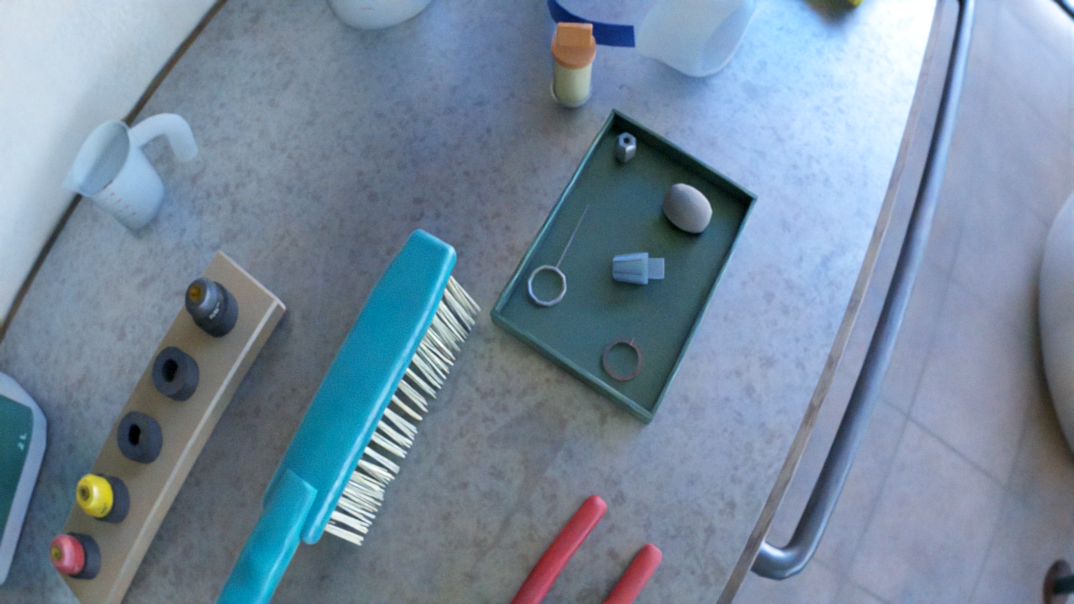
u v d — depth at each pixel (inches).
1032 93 58.88
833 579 44.37
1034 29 62.23
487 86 18.14
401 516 14.59
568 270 16.29
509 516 14.59
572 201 16.87
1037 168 55.69
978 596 42.93
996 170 55.47
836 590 44.08
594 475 14.87
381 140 17.64
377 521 14.54
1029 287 51.49
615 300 16.04
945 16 61.75
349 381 13.12
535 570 13.76
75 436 15.01
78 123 16.53
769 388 15.43
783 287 16.23
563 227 16.65
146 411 14.58
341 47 18.70
